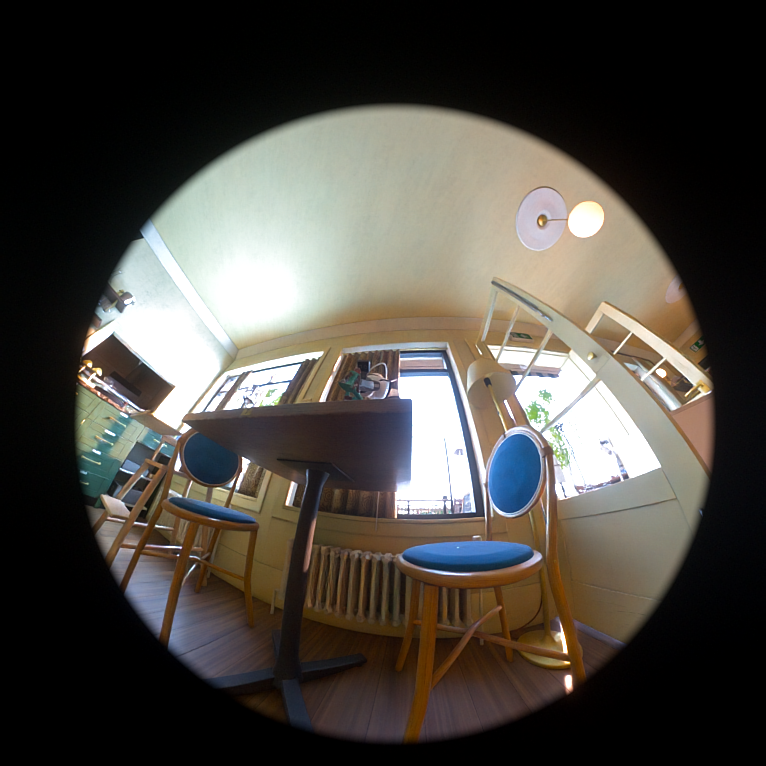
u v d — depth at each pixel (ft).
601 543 1.138
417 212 3.163
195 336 4.921
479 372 3.011
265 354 6.905
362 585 1.729
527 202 2.326
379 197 2.834
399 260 4.446
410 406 0.803
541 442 1.211
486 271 4.408
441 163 1.986
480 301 5.376
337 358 5.542
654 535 0.602
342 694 0.593
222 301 4.926
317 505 1.606
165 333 3.587
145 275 2.187
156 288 2.737
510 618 1.431
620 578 0.771
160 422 1.374
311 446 1.212
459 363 4.712
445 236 3.680
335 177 2.293
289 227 3.283
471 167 1.954
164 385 8.668
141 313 2.515
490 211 2.833
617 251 2.319
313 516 1.514
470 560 0.865
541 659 0.697
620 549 0.890
